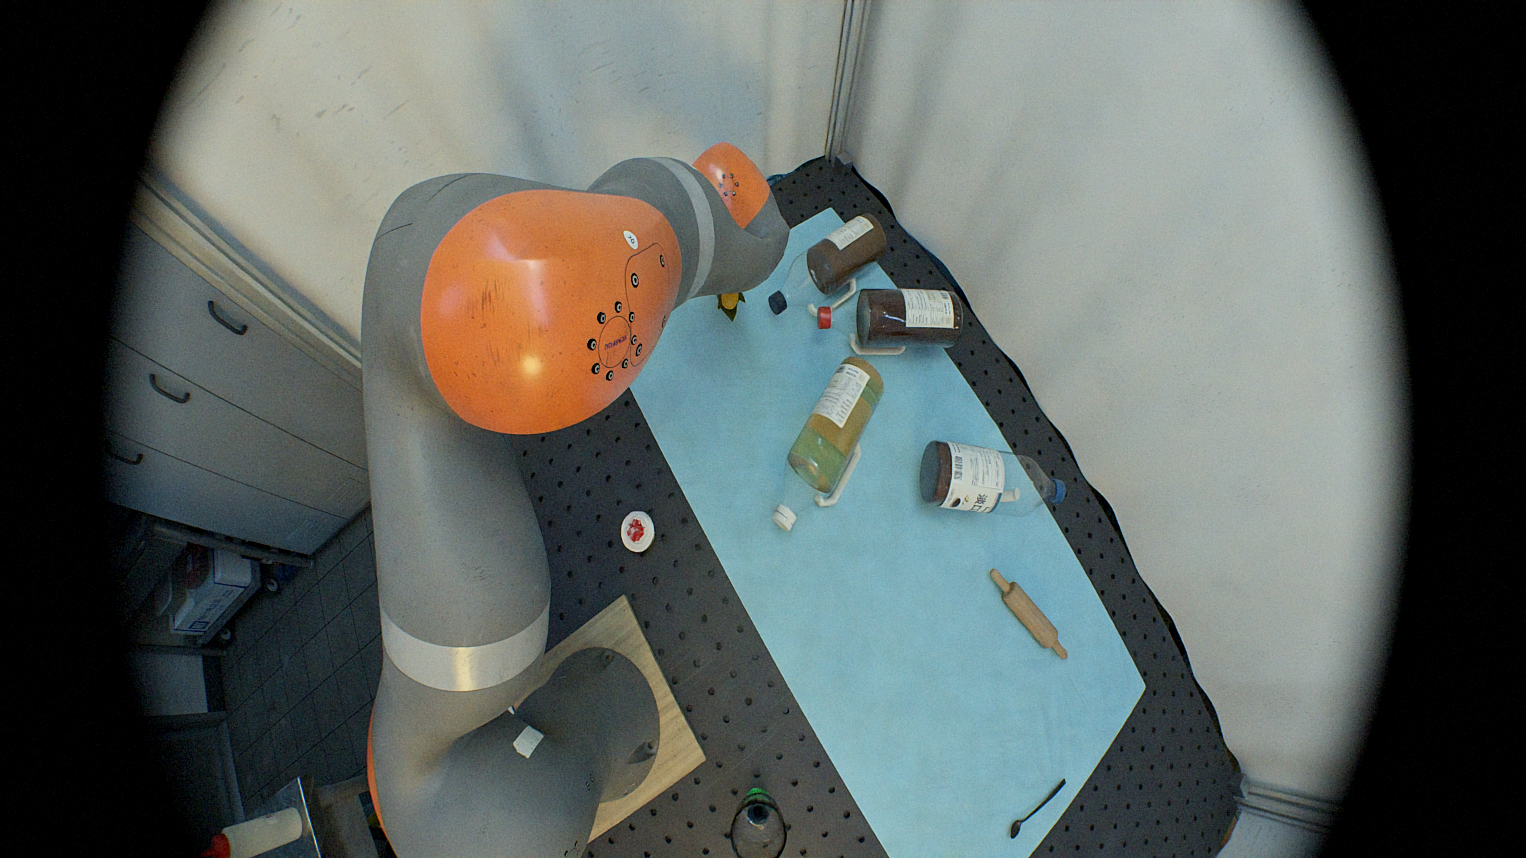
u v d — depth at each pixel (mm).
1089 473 794
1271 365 376
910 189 915
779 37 737
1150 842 568
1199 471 555
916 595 743
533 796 298
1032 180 639
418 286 166
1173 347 524
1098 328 642
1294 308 323
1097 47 423
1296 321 325
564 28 499
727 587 749
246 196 330
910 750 660
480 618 226
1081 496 798
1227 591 550
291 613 1349
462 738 295
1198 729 630
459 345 171
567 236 184
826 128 1007
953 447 697
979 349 901
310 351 499
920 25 668
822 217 1008
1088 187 543
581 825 335
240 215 334
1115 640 703
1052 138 564
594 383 211
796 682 699
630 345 225
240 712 1180
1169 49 338
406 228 172
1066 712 666
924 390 867
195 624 1062
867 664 708
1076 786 621
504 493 265
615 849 605
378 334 189
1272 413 400
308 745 1184
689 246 340
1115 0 367
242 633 1294
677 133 774
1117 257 559
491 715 250
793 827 624
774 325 909
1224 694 603
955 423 845
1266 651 490
